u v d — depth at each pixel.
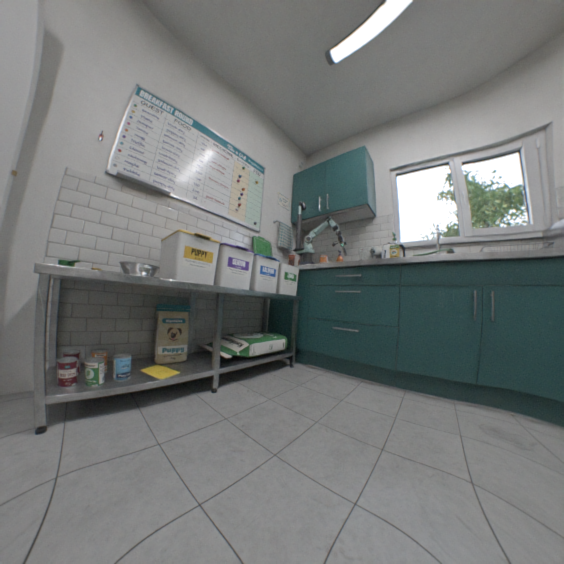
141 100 1.035
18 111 0.552
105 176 0.964
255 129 1.846
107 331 1.006
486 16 0.963
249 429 0.761
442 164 1.514
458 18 0.965
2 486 0.358
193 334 1.410
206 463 0.552
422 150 1.580
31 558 0.271
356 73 1.357
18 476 0.377
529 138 1.058
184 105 1.276
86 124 0.848
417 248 1.609
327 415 0.898
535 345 0.703
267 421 0.830
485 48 1.062
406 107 1.581
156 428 0.689
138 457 0.523
